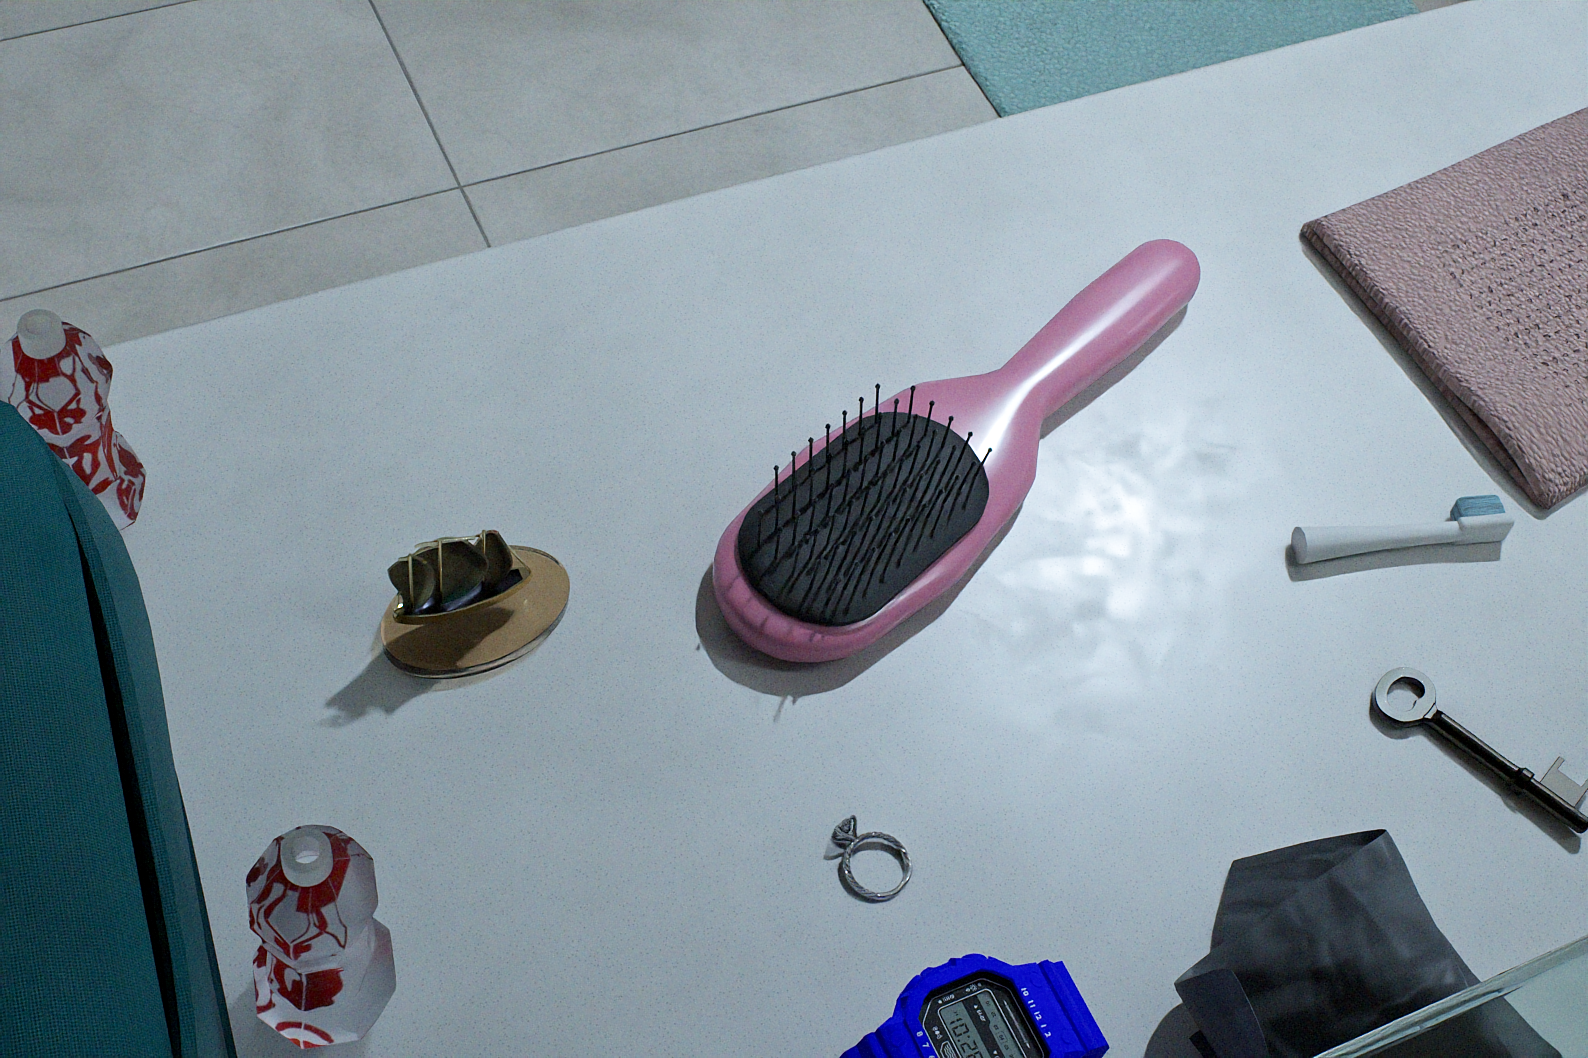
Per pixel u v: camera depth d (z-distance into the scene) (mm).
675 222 763
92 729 482
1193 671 683
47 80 1916
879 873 630
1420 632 703
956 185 791
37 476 519
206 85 1936
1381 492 734
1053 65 2077
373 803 622
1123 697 674
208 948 583
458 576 642
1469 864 656
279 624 652
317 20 1999
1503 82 861
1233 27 2146
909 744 655
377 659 649
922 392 712
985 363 744
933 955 617
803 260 760
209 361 704
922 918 623
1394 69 857
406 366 712
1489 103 853
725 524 693
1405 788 669
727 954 610
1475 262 789
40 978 443
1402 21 875
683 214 766
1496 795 671
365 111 1941
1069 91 2059
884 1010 606
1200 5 2158
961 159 798
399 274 734
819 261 761
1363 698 685
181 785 618
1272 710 679
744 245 761
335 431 694
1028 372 721
